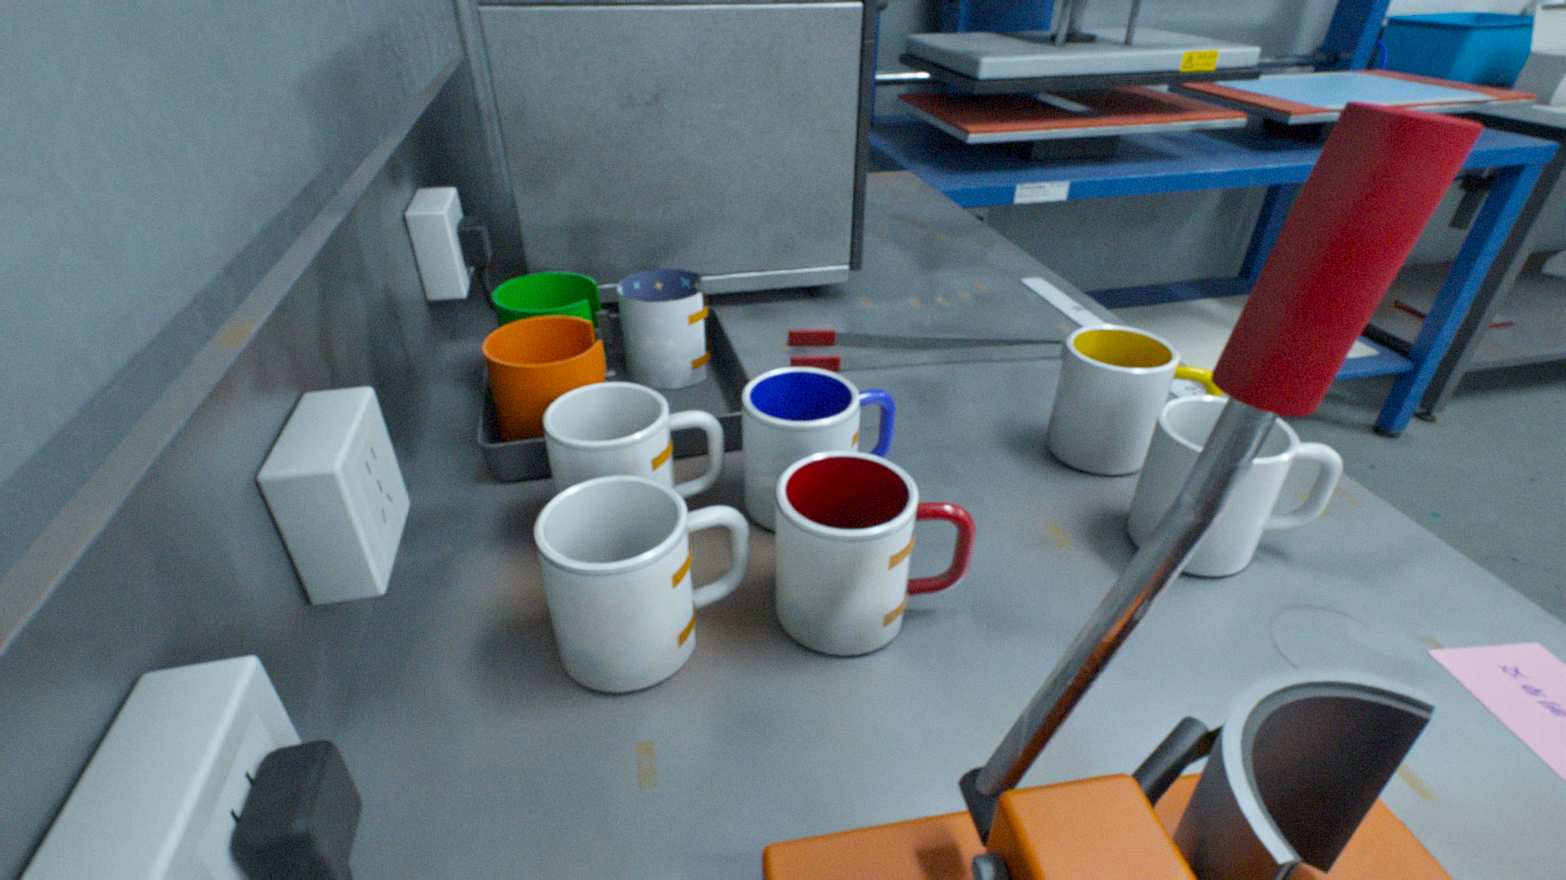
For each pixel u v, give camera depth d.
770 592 0.525
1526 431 2.214
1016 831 0.232
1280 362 0.214
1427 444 2.156
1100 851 0.226
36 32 0.406
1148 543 0.261
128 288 0.450
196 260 0.526
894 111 2.133
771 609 0.511
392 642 0.487
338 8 0.913
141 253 0.467
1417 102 1.691
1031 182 1.533
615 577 0.405
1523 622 0.509
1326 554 0.561
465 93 1.173
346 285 0.536
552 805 0.398
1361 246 0.196
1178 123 1.580
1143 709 0.449
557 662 0.474
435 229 0.724
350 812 0.285
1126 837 0.229
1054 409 0.652
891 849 0.338
